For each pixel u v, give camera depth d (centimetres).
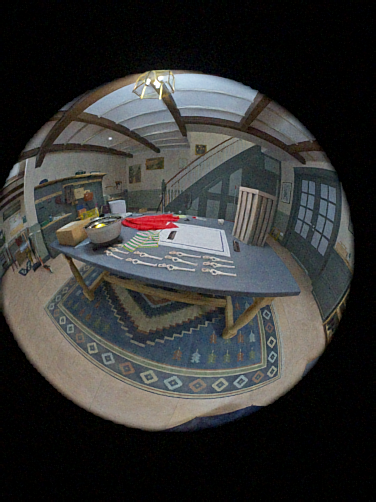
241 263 42.7
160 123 132.2
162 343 73.1
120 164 352.4
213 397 23.7
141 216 101.6
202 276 36.9
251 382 25.1
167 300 113.2
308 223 121.1
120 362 51.9
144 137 207.8
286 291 26.3
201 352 64.8
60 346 38.3
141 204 481.1
